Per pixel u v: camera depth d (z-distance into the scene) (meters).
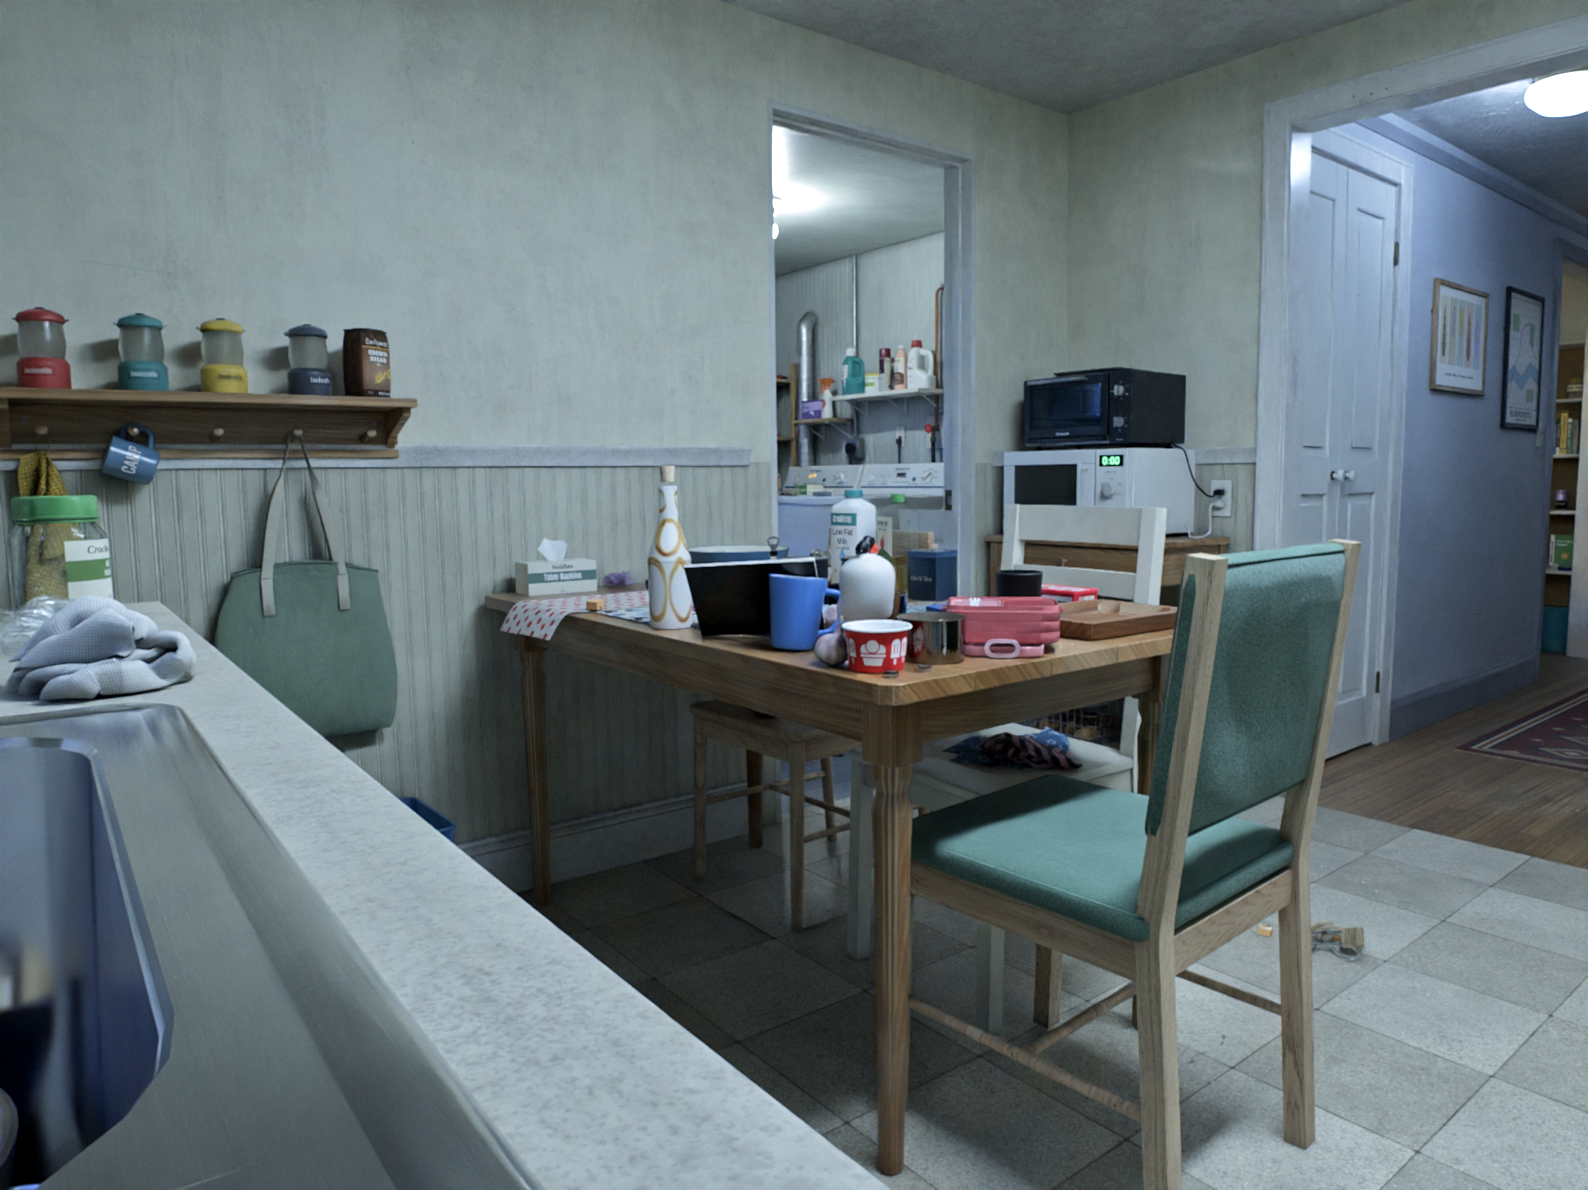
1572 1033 1.796
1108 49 3.016
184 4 1.959
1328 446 3.411
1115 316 3.496
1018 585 1.820
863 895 2.154
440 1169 0.141
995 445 3.482
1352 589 1.426
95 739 0.392
